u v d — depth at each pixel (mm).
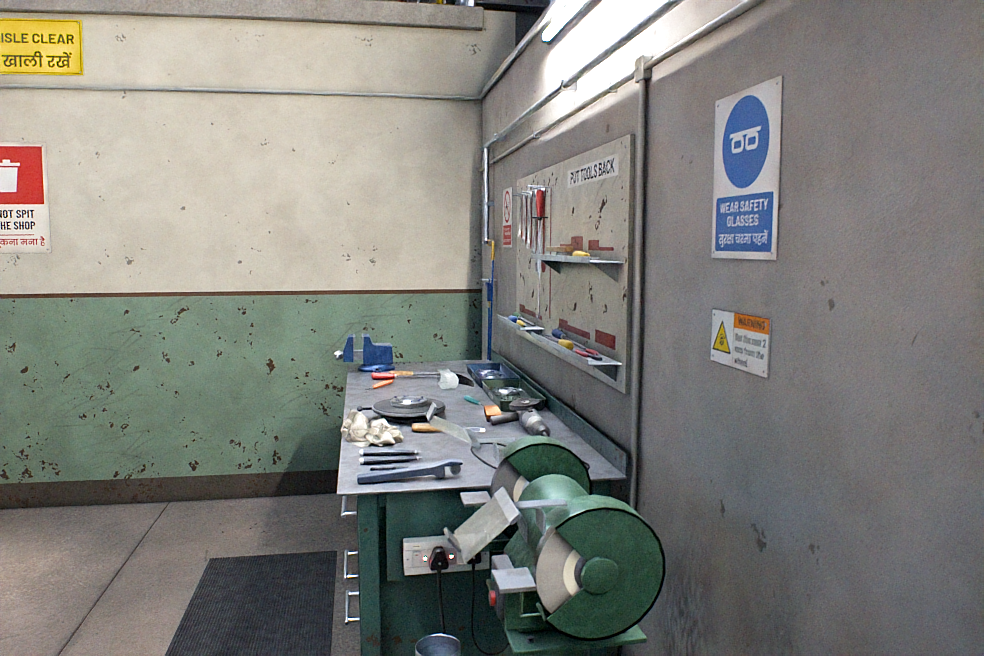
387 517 1824
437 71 4171
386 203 4198
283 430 4227
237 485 4211
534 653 1215
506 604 1174
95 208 3907
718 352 1475
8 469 3962
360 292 4225
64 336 3946
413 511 1835
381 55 4103
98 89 3831
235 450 4187
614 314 2044
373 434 2241
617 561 1139
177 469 4137
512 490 1511
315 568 3299
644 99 1809
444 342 4349
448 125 4216
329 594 3050
